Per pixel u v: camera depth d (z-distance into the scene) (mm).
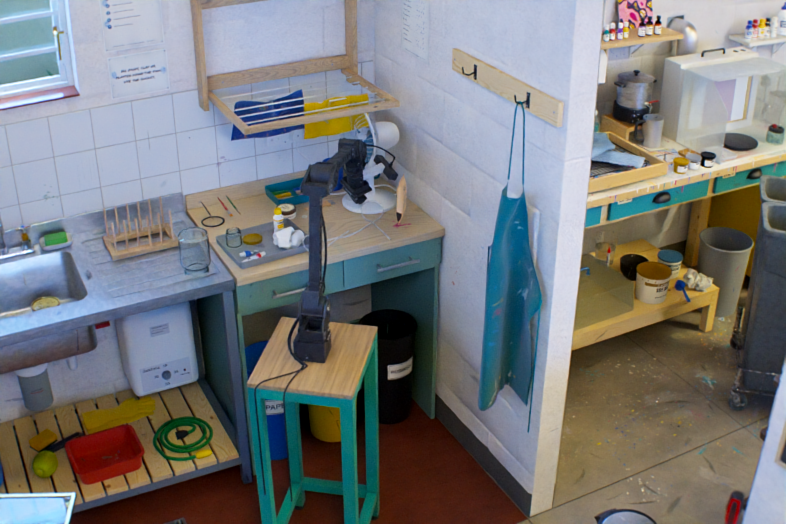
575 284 3057
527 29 2810
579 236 2973
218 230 3535
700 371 4279
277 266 3298
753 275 4055
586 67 2698
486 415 3606
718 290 4466
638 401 4093
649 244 4850
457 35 3181
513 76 2928
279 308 4117
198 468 3512
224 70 3537
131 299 3107
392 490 3624
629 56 4395
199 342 3934
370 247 3427
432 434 3917
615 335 4249
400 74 3624
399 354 3800
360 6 3680
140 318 3552
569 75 2686
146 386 3689
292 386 2832
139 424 3710
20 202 3377
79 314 3026
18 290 3385
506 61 2956
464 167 3344
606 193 3810
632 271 4478
